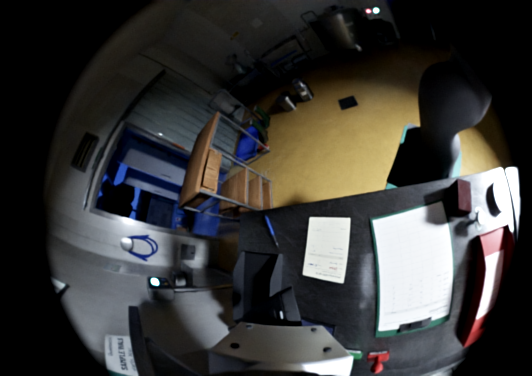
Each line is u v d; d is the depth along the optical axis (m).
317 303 0.342
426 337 0.116
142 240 1.310
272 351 0.065
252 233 0.566
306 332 0.101
